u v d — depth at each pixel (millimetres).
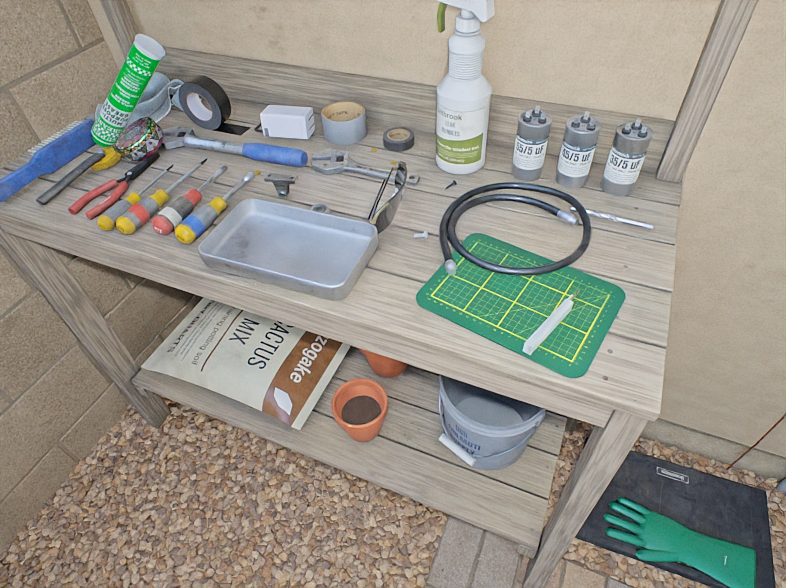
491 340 641
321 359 1338
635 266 721
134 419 1566
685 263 1009
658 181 855
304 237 793
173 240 808
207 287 808
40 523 1365
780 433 1224
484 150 886
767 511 1274
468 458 1091
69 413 1402
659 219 788
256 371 1277
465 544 1282
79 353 1381
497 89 917
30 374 1264
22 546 1327
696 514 1276
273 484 1409
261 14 1004
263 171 932
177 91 1096
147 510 1374
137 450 1495
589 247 752
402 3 880
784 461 1294
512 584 1217
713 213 916
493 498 1119
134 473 1450
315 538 1310
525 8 808
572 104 882
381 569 1249
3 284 1146
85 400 1441
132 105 951
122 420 1571
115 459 1486
